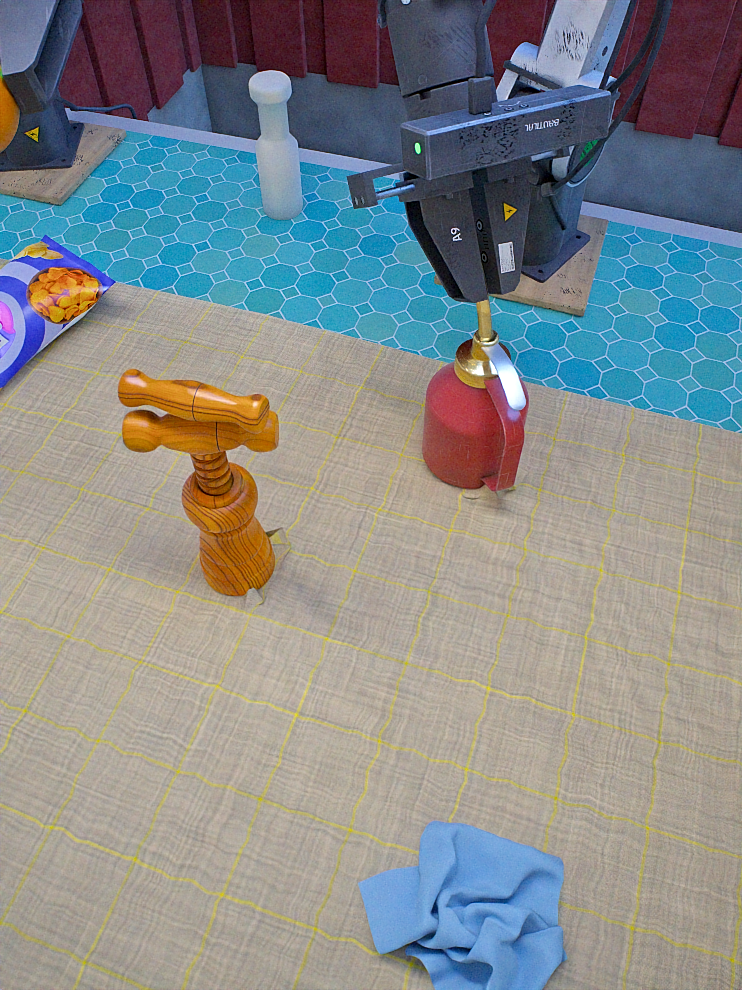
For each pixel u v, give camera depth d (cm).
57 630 56.6
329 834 48.6
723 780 50.1
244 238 82.6
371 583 58.7
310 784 50.4
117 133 93.0
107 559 60.1
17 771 50.9
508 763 51.0
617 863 47.4
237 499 50.9
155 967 44.4
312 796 49.9
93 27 167.0
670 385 70.0
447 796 49.8
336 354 72.4
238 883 47.0
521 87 68.6
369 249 81.3
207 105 225.3
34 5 36.0
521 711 53.0
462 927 42.9
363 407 68.7
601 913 45.8
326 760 51.2
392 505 62.7
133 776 50.7
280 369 71.4
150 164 90.9
